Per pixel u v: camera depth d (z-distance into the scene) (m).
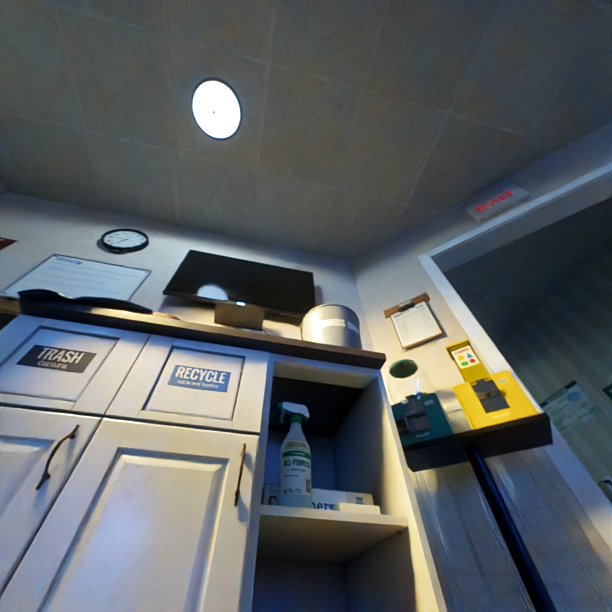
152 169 2.119
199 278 1.766
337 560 0.888
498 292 2.791
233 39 1.653
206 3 1.562
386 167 2.082
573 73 1.725
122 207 2.309
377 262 2.320
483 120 1.886
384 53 1.681
